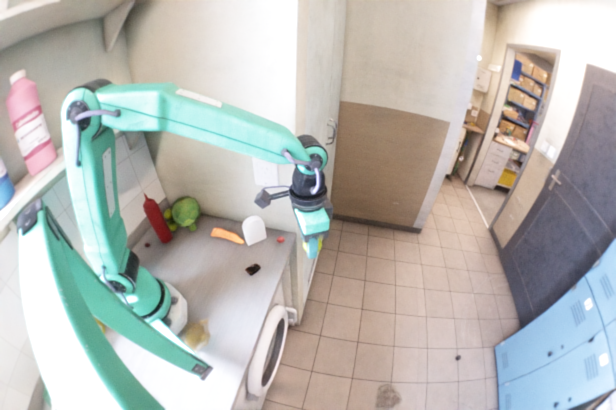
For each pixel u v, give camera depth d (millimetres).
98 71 367
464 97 1189
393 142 1558
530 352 694
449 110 1285
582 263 687
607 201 509
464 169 2877
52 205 322
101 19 278
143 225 709
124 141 557
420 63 1146
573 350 390
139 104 184
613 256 313
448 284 1585
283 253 701
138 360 376
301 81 500
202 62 455
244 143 271
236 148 271
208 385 375
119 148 543
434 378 1022
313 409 930
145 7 338
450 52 1030
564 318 541
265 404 937
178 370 387
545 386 450
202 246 701
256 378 630
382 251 1869
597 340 265
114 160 259
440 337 1244
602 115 465
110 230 274
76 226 414
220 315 523
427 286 1584
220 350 449
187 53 440
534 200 1359
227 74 470
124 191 602
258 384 637
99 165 208
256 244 724
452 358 1108
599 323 293
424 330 1300
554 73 881
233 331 493
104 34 318
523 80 2616
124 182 595
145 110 192
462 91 1169
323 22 580
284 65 437
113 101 166
